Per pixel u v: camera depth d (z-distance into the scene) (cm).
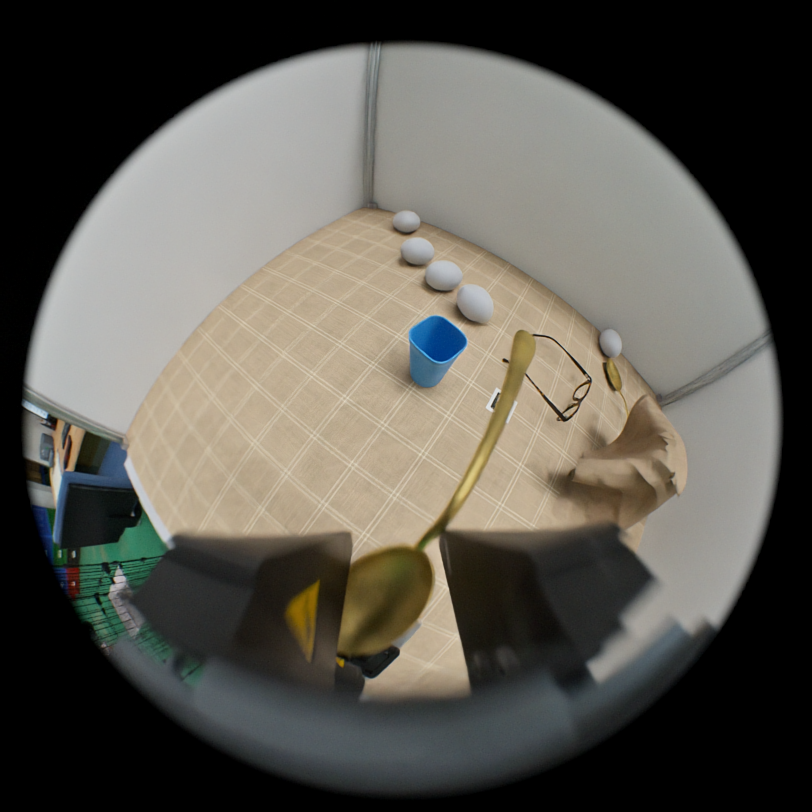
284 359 37.2
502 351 41.1
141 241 13.9
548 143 17.0
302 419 34.5
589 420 38.8
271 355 37.3
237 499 30.0
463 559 7.2
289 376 36.4
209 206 21.3
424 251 41.4
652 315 31.5
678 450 17.3
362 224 51.3
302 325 39.4
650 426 22.6
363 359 38.2
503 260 50.8
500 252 49.7
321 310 40.7
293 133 19.5
